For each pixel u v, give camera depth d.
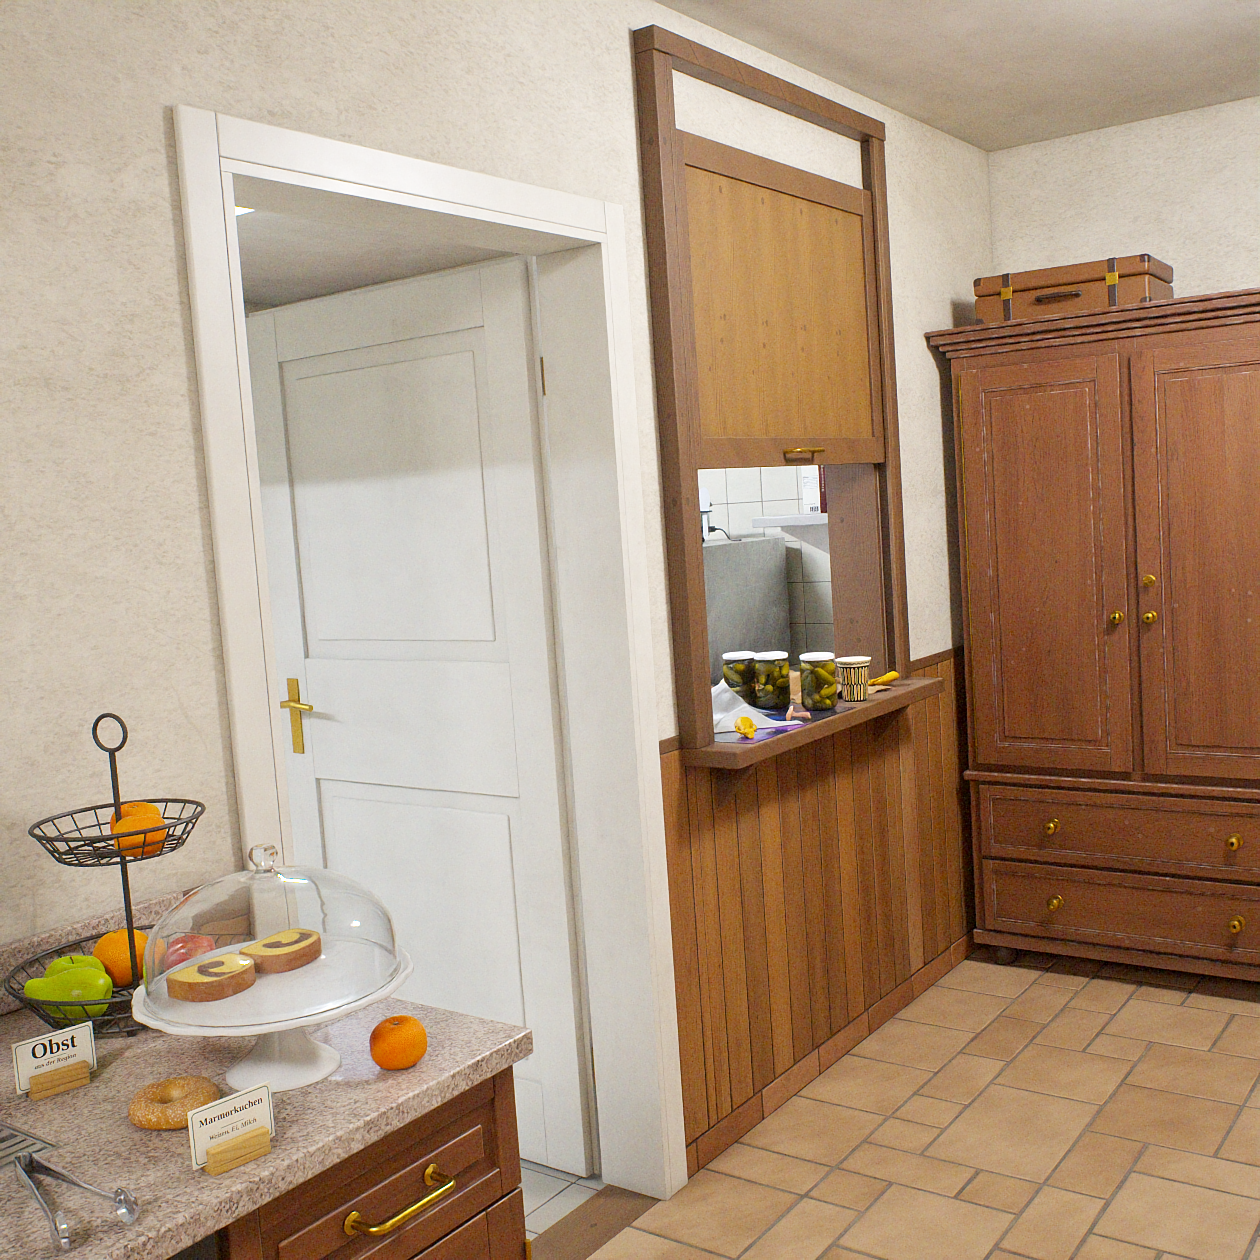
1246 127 3.971
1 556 1.721
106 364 1.841
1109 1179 2.857
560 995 2.984
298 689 3.380
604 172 2.748
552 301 2.802
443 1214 1.456
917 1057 3.539
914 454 3.954
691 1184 2.960
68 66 1.795
